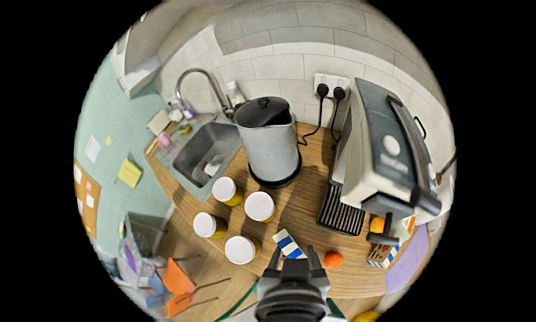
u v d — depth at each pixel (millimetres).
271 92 435
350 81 244
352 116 183
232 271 844
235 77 429
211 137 765
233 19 177
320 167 360
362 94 125
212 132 746
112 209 425
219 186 303
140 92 579
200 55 351
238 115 222
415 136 50
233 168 430
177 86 306
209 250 1003
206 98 629
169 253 972
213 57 355
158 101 835
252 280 768
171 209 1330
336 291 136
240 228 305
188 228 1184
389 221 68
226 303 579
